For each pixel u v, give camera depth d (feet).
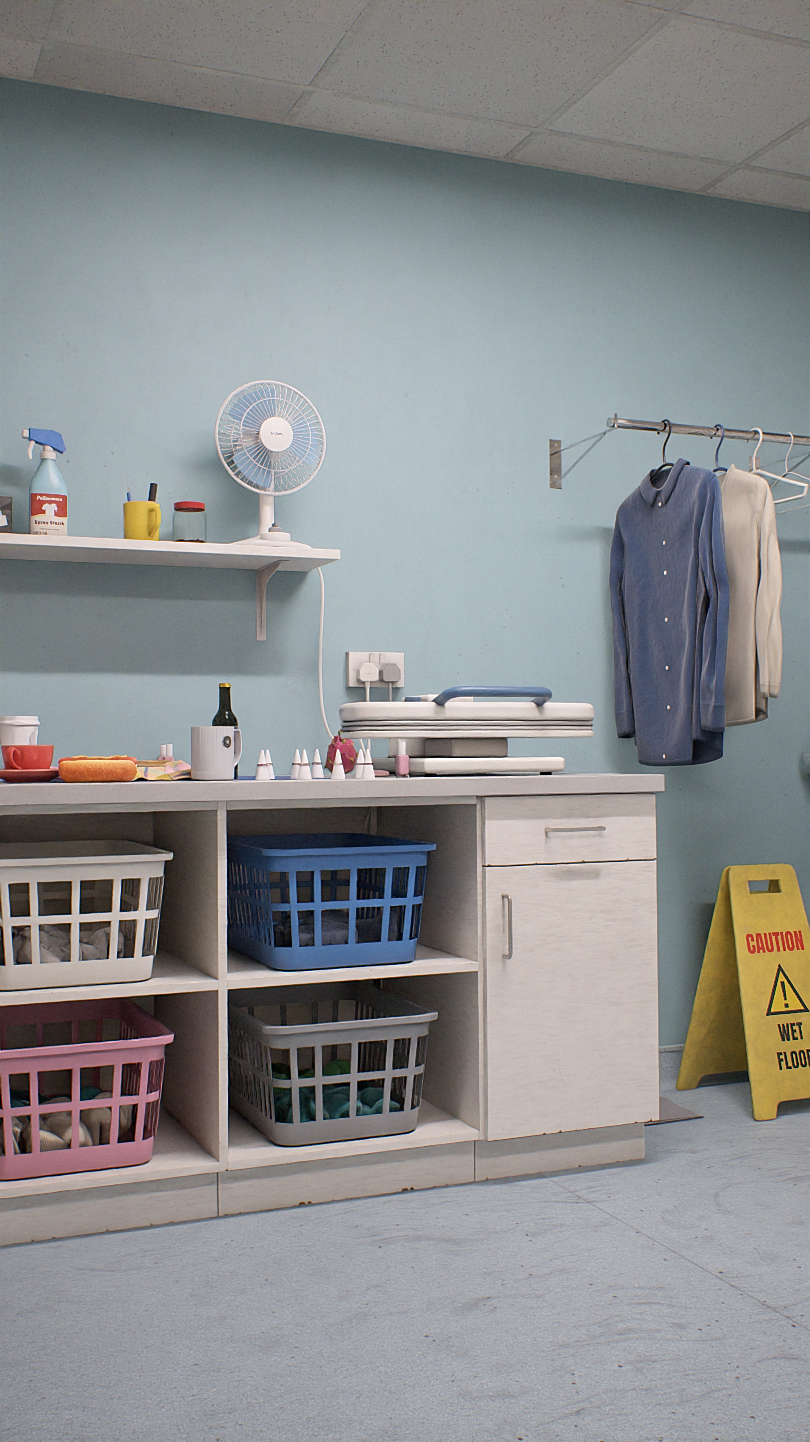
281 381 11.456
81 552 10.298
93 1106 8.877
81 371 10.845
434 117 11.429
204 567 11.174
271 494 10.849
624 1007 10.184
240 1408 6.520
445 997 10.336
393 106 11.212
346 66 10.568
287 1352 7.124
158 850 9.363
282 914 10.969
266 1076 9.494
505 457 12.211
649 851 10.296
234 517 11.277
